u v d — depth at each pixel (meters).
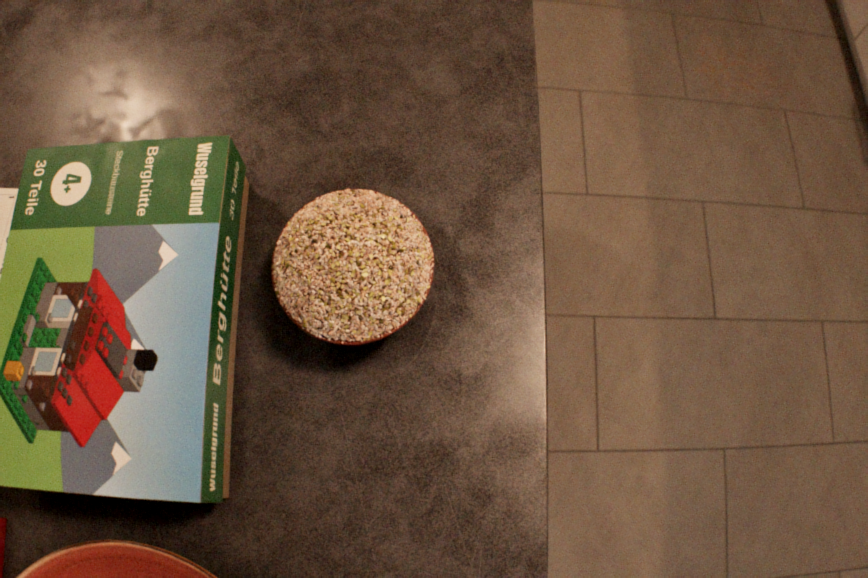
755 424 1.424
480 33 0.644
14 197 0.583
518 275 0.568
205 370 0.456
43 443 0.436
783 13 1.791
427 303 0.559
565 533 1.351
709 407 1.435
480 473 0.518
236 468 0.515
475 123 0.612
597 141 1.629
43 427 0.439
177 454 0.438
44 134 0.605
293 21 0.646
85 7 0.655
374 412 0.531
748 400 1.441
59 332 0.461
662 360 1.466
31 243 0.482
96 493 0.427
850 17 1.655
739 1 1.796
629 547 1.342
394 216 0.503
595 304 1.503
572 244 1.545
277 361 0.542
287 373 0.539
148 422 0.444
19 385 0.448
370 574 0.493
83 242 0.483
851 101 1.703
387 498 0.511
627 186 1.594
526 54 0.637
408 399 0.535
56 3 0.658
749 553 1.336
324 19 0.647
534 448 0.525
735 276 1.530
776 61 1.732
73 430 0.440
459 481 0.516
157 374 0.454
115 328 0.463
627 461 1.398
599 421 1.423
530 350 0.549
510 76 0.628
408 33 0.642
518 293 0.563
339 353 0.545
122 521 0.498
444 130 0.609
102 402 0.447
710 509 1.366
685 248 1.549
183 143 0.510
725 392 1.446
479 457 0.522
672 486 1.382
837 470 1.391
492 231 0.579
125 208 0.492
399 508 0.509
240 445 0.520
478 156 0.601
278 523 0.503
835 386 1.451
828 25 1.787
